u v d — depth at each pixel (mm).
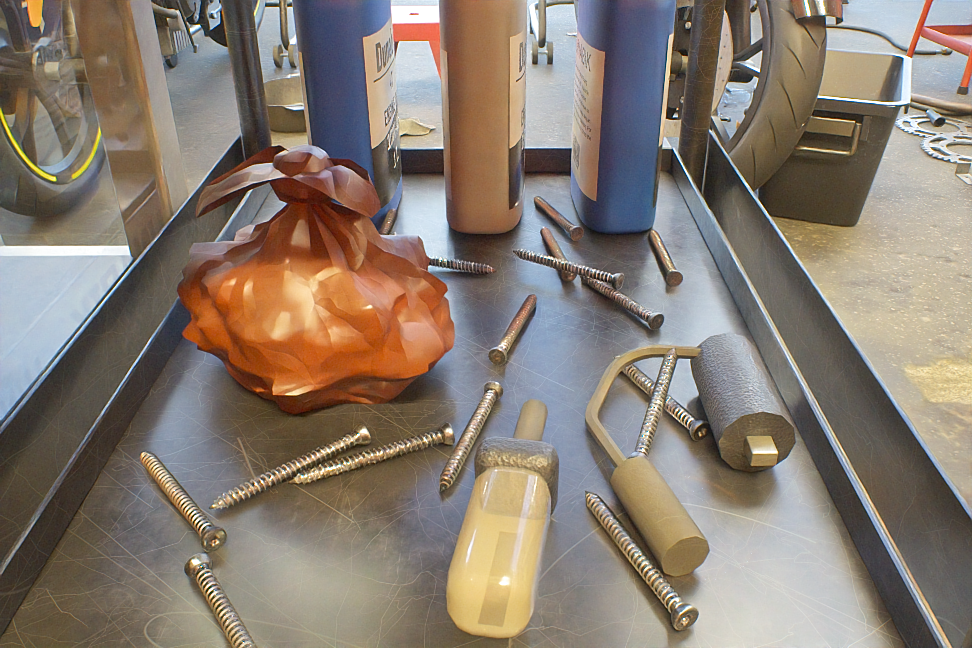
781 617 337
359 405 460
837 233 1744
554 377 482
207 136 2297
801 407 434
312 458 411
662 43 575
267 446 430
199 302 458
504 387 474
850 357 443
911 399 1247
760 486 403
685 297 561
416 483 406
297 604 344
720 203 700
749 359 434
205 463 419
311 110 599
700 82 702
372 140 612
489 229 640
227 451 427
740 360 430
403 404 461
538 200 689
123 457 423
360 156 613
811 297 498
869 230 1755
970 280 1565
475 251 623
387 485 405
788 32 1509
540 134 2297
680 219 670
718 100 1644
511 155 617
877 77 1945
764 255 586
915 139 2247
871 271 1598
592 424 430
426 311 450
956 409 1227
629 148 608
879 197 1907
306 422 447
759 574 356
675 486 403
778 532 377
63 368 435
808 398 426
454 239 640
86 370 459
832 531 377
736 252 654
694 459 420
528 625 334
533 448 369
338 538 375
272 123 2306
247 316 424
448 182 632
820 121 1641
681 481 406
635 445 430
